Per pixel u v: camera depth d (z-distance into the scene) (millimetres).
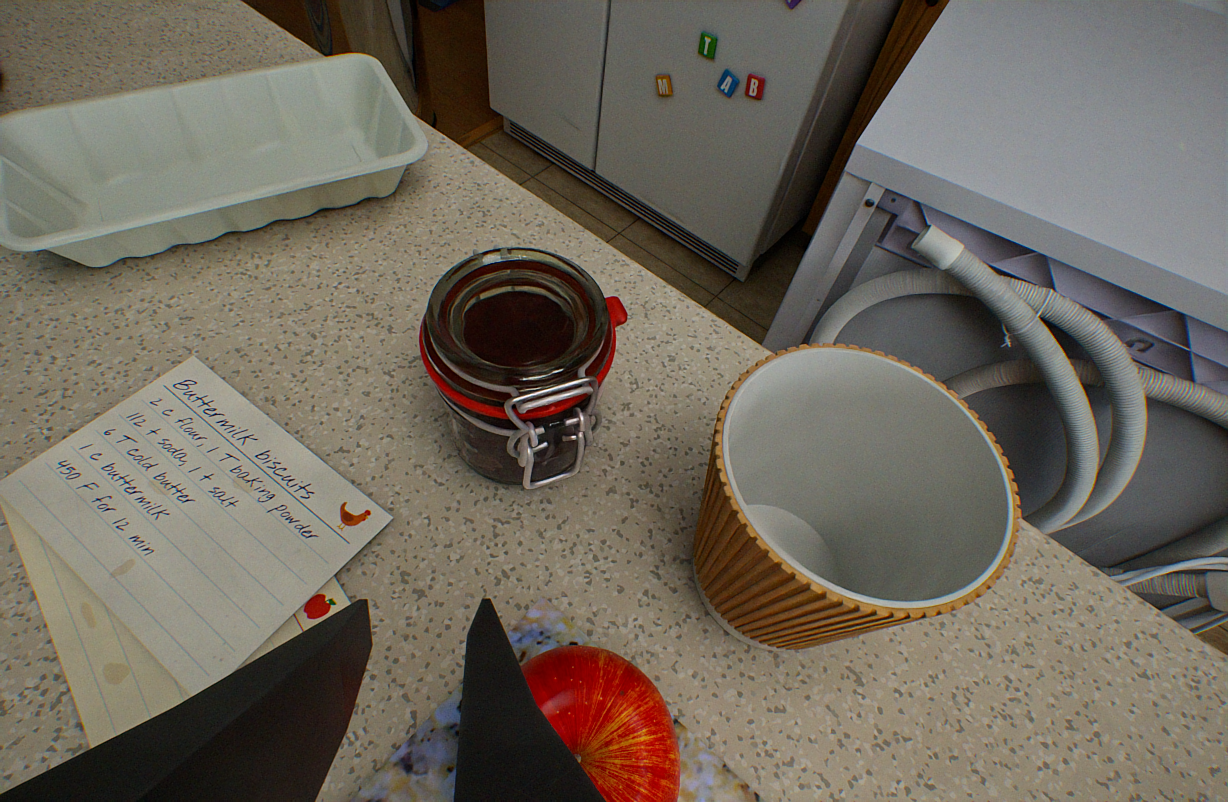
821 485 301
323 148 451
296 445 323
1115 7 783
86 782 70
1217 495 635
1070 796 267
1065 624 308
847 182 612
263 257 394
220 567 286
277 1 2293
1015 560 324
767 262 1767
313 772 100
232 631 270
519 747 75
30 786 69
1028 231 554
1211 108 668
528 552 305
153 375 342
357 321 373
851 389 257
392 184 419
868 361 245
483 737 77
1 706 253
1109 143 614
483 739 77
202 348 353
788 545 315
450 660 276
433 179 446
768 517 322
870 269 663
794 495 314
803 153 1393
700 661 285
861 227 635
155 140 417
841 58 1224
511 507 317
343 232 411
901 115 610
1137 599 319
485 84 2120
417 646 278
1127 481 614
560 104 1671
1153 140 624
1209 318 526
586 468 333
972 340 658
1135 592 781
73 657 264
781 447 289
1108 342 562
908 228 614
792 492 313
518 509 317
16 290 364
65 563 285
